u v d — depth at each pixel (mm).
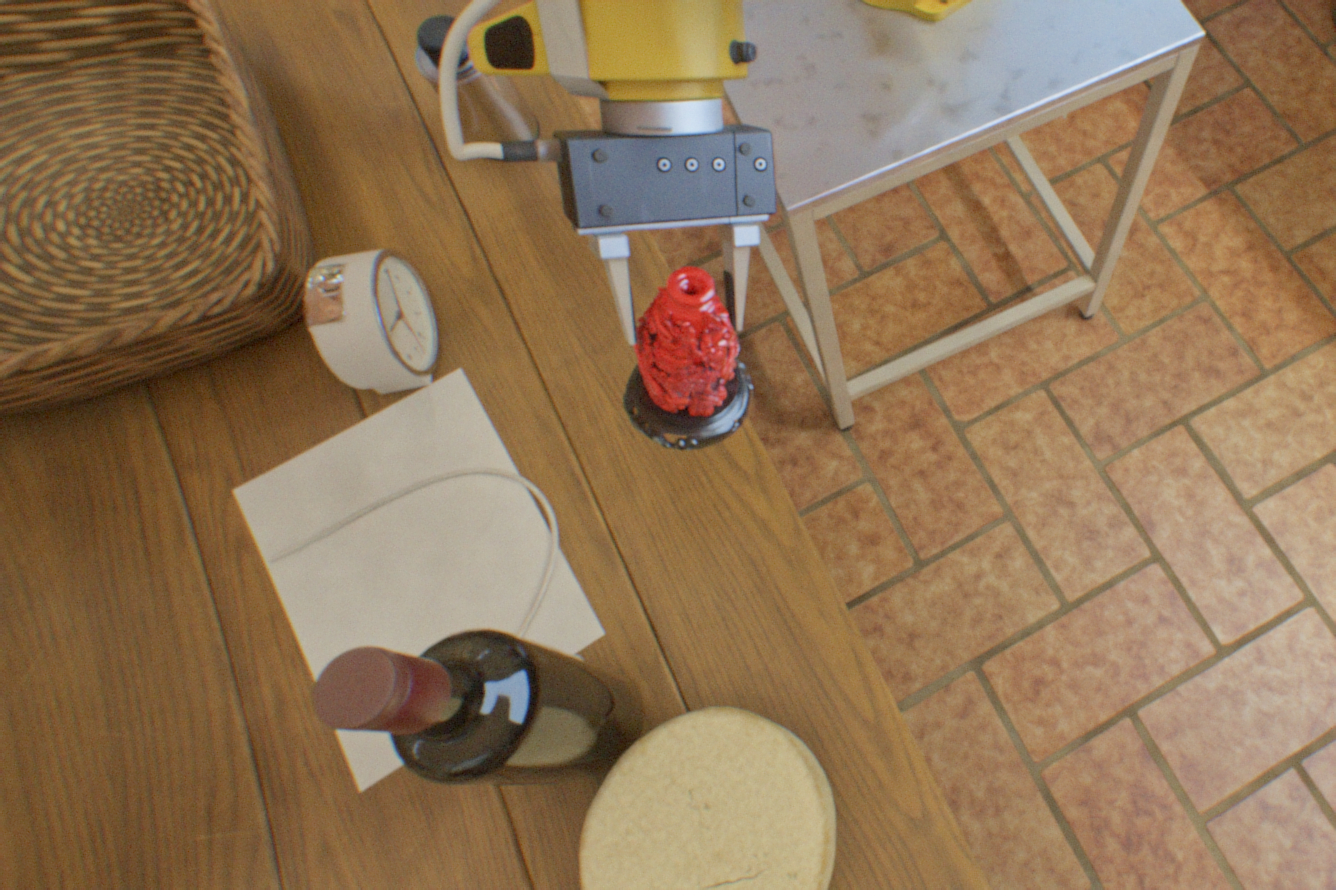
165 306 792
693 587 707
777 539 720
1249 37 1751
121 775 669
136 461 750
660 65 440
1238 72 1725
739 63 468
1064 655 1343
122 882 647
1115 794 1276
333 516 731
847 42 957
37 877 652
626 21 432
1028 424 1474
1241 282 1563
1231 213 1613
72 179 836
